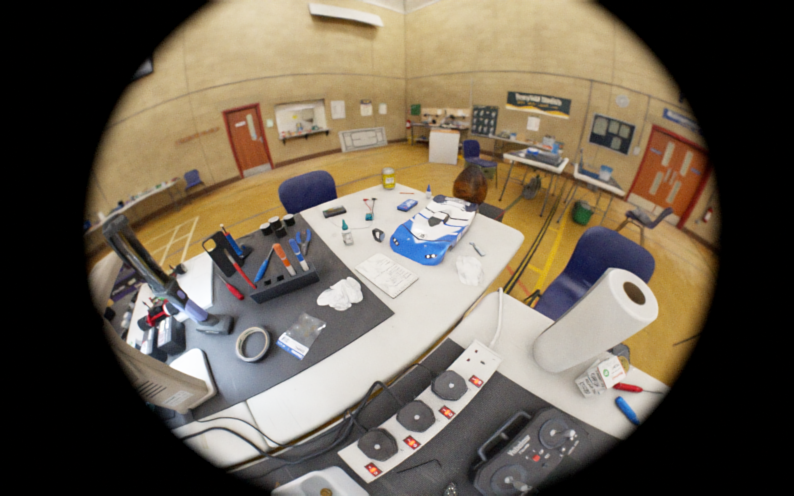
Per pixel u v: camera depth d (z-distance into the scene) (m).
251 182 3.704
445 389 0.206
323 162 4.643
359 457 0.127
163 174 2.419
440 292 0.429
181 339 0.232
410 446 0.143
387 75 5.226
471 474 0.101
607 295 0.152
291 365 0.266
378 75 5.040
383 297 0.420
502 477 0.080
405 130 7.080
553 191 2.700
